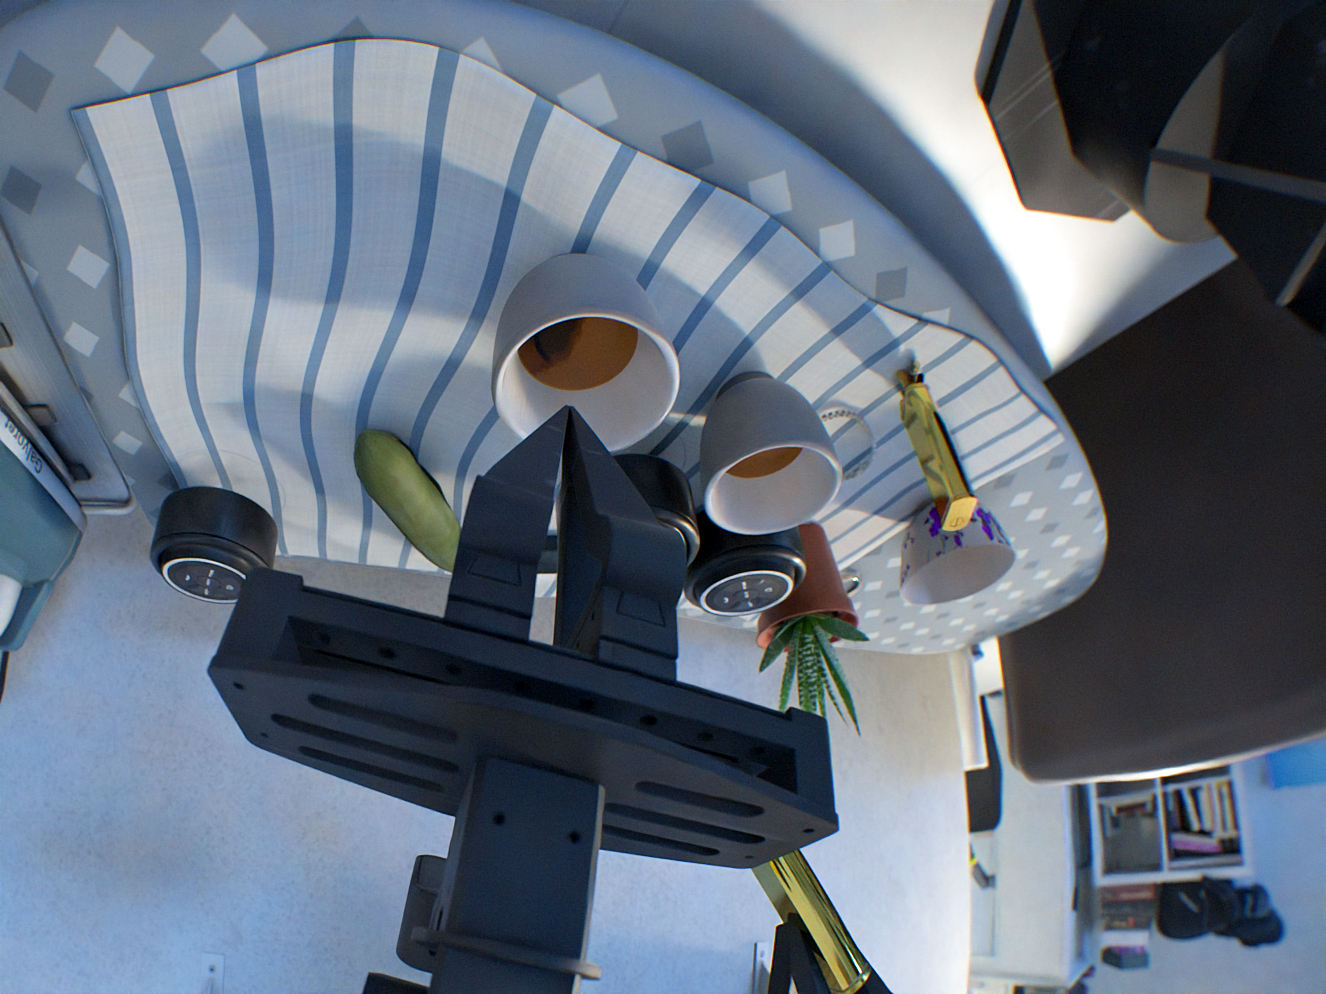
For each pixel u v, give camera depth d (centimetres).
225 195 15.6
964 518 15.0
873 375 18.1
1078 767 31.2
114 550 49.8
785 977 15.3
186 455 30.9
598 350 18.6
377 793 48.1
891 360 16.8
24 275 19.1
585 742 8.9
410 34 10.3
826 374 19.2
